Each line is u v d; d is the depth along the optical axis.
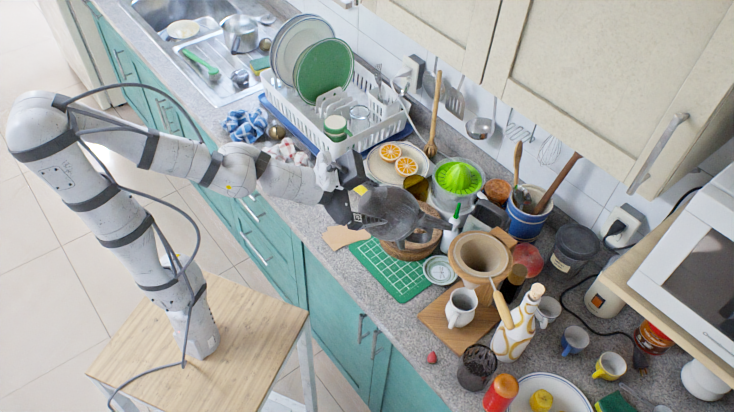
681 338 0.921
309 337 1.497
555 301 1.360
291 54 1.810
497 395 1.119
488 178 1.703
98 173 0.860
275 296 2.439
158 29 2.472
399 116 1.737
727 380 0.886
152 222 0.978
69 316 2.349
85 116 0.854
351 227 1.091
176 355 1.318
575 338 1.336
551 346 1.337
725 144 1.085
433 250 1.516
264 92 1.928
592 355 1.324
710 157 1.122
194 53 2.103
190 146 0.914
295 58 1.831
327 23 1.807
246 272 2.518
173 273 1.058
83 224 2.674
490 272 1.124
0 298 2.397
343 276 1.453
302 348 1.521
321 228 1.557
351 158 1.037
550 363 1.308
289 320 1.387
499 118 1.564
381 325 1.372
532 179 1.574
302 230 1.550
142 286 1.048
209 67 1.981
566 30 0.895
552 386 1.261
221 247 2.606
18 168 2.907
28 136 0.761
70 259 2.539
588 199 1.439
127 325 1.366
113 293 2.427
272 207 1.651
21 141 0.764
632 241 1.388
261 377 1.288
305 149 1.767
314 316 2.048
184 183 2.869
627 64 0.838
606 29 0.838
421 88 1.792
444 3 1.090
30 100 0.789
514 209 1.432
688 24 0.740
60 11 2.683
